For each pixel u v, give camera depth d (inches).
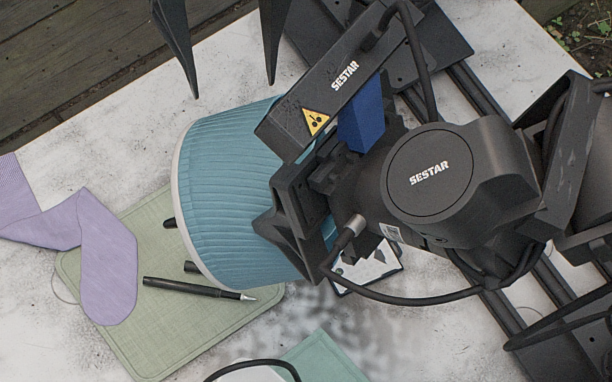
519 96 44.95
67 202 42.96
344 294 41.22
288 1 26.30
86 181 43.43
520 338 26.17
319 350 40.52
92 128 44.40
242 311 41.03
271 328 40.94
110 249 41.93
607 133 18.78
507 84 45.18
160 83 45.24
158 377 40.01
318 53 44.56
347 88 19.81
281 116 19.26
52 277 41.78
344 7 44.99
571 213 18.72
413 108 44.35
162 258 41.90
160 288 41.41
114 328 40.77
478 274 20.84
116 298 41.15
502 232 19.47
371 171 21.95
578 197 19.10
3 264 42.01
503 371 40.25
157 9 27.33
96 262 41.74
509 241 19.95
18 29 81.46
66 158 43.85
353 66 19.92
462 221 18.16
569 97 18.77
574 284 41.62
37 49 80.72
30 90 79.34
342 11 44.91
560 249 19.33
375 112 20.97
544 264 41.21
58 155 43.90
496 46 45.93
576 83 18.80
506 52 45.81
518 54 45.77
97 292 41.25
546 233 19.00
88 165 43.72
